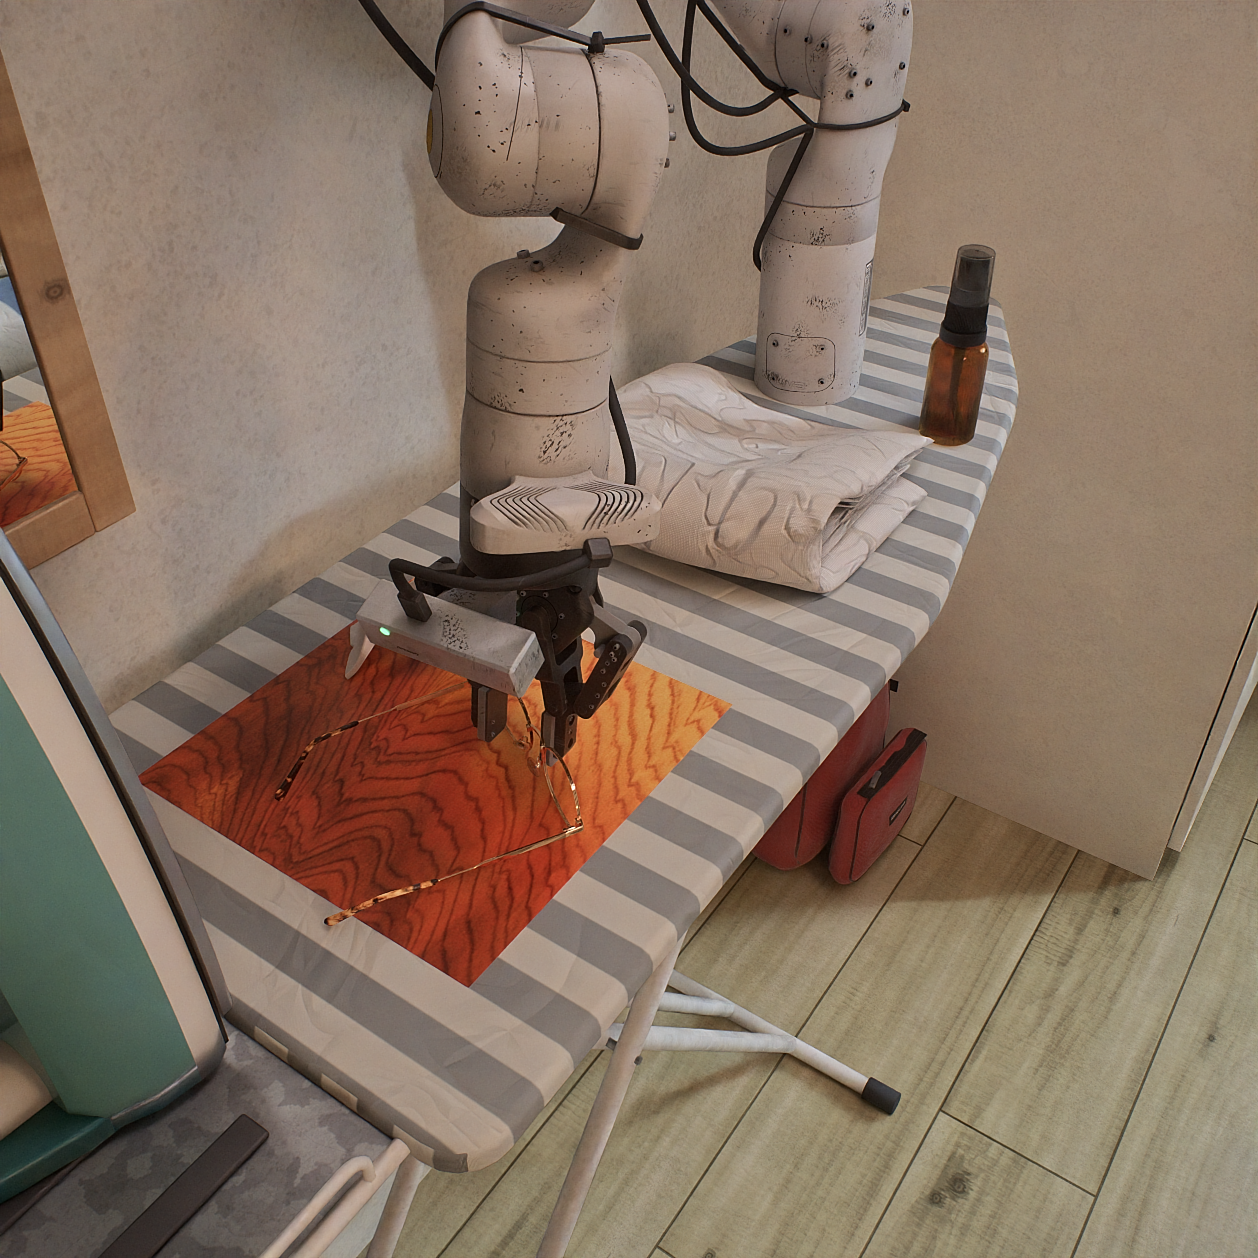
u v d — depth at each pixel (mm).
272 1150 561
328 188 843
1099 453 1508
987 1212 1423
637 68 535
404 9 844
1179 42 1237
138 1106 560
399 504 1021
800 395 1072
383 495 1000
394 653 817
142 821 506
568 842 688
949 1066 1568
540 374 576
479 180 525
